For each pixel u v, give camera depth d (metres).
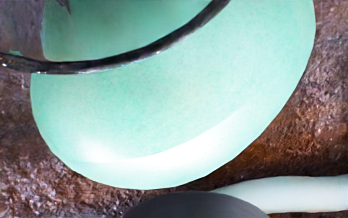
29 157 0.289
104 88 0.218
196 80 0.218
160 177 0.234
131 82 0.217
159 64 0.216
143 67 0.216
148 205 0.052
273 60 0.228
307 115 0.307
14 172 0.291
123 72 0.216
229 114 0.226
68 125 0.226
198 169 0.236
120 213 0.313
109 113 0.220
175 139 0.224
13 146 0.285
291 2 0.232
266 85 0.229
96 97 0.219
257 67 0.225
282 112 0.304
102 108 0.219
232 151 0.238
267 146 0.311
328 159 0.322
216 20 0.220
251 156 0.312
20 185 0.295
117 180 0.236
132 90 0.217
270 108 0.236
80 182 0.300
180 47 0.217
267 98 0.232
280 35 0.228
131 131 0.221
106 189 0.305
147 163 0.228
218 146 0.231
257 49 0.224
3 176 0.291
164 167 0.229
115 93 0.218
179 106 0.219
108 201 0.308
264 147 0.311
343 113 0.311
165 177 0.234
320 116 0.309
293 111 0.305
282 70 0.232
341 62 0.297
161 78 0.216
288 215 0.334
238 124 0.230
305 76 0.297
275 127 0.307
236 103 0.226
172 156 0.227
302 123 0.309
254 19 0.224
